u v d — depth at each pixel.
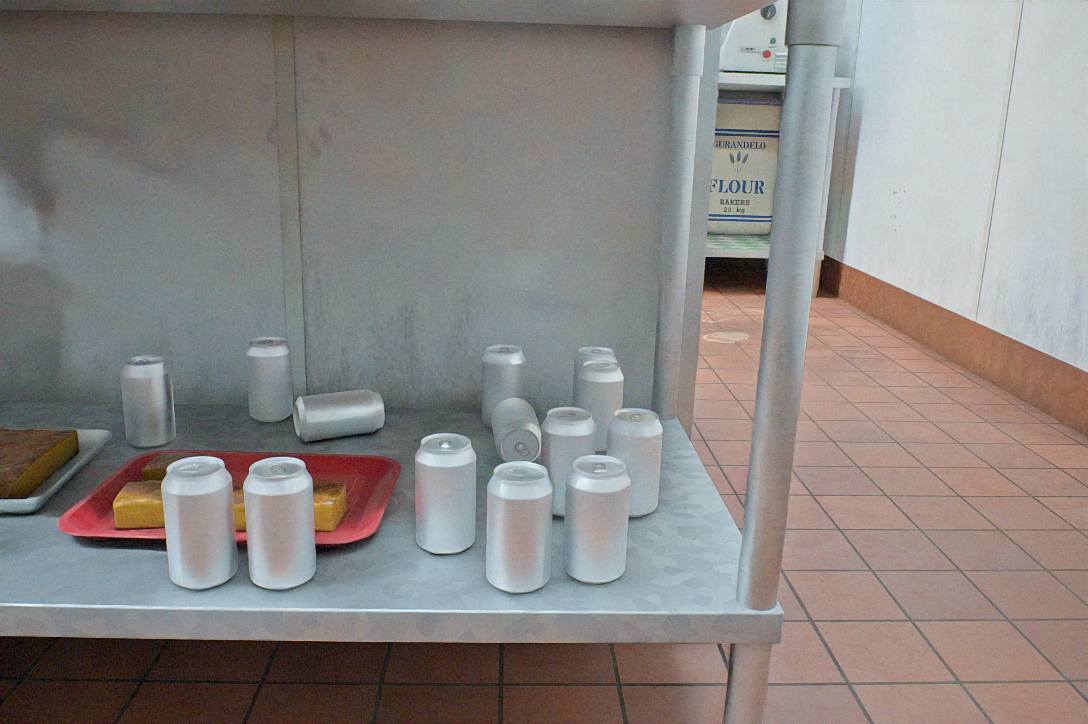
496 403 1.334
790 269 0.784
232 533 0.883
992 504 1.726
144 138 1.354
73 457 1.192
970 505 1.719
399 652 1.194
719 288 3.907
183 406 1.415
